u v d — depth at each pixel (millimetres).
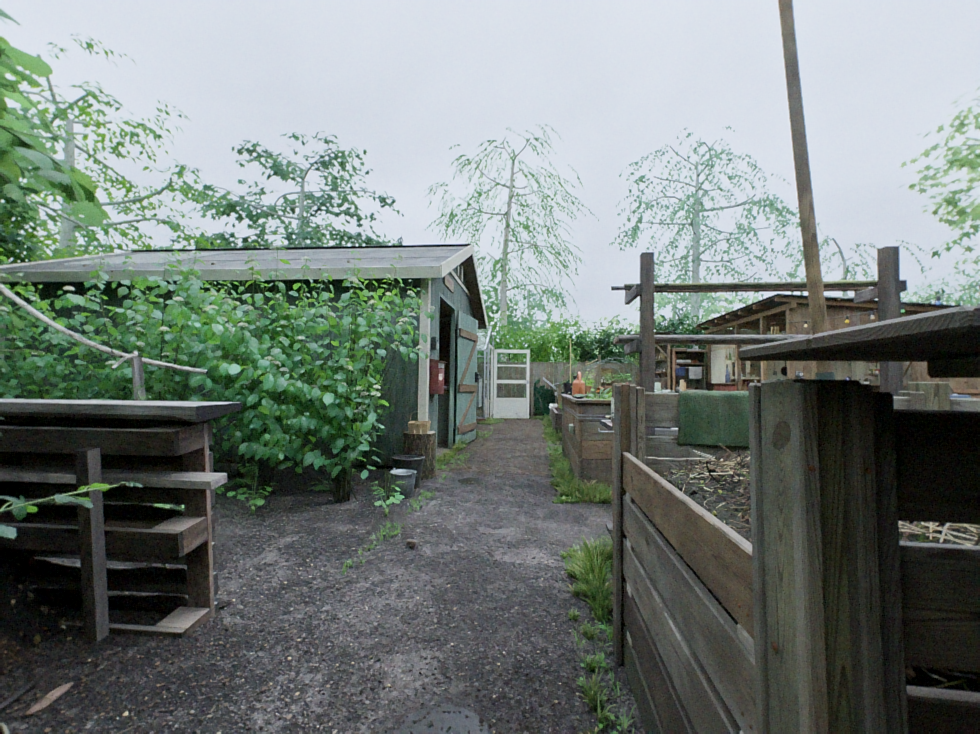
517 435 8054
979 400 1334
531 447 6560
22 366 3718
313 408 3403
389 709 1261
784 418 490
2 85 1293
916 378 8012
